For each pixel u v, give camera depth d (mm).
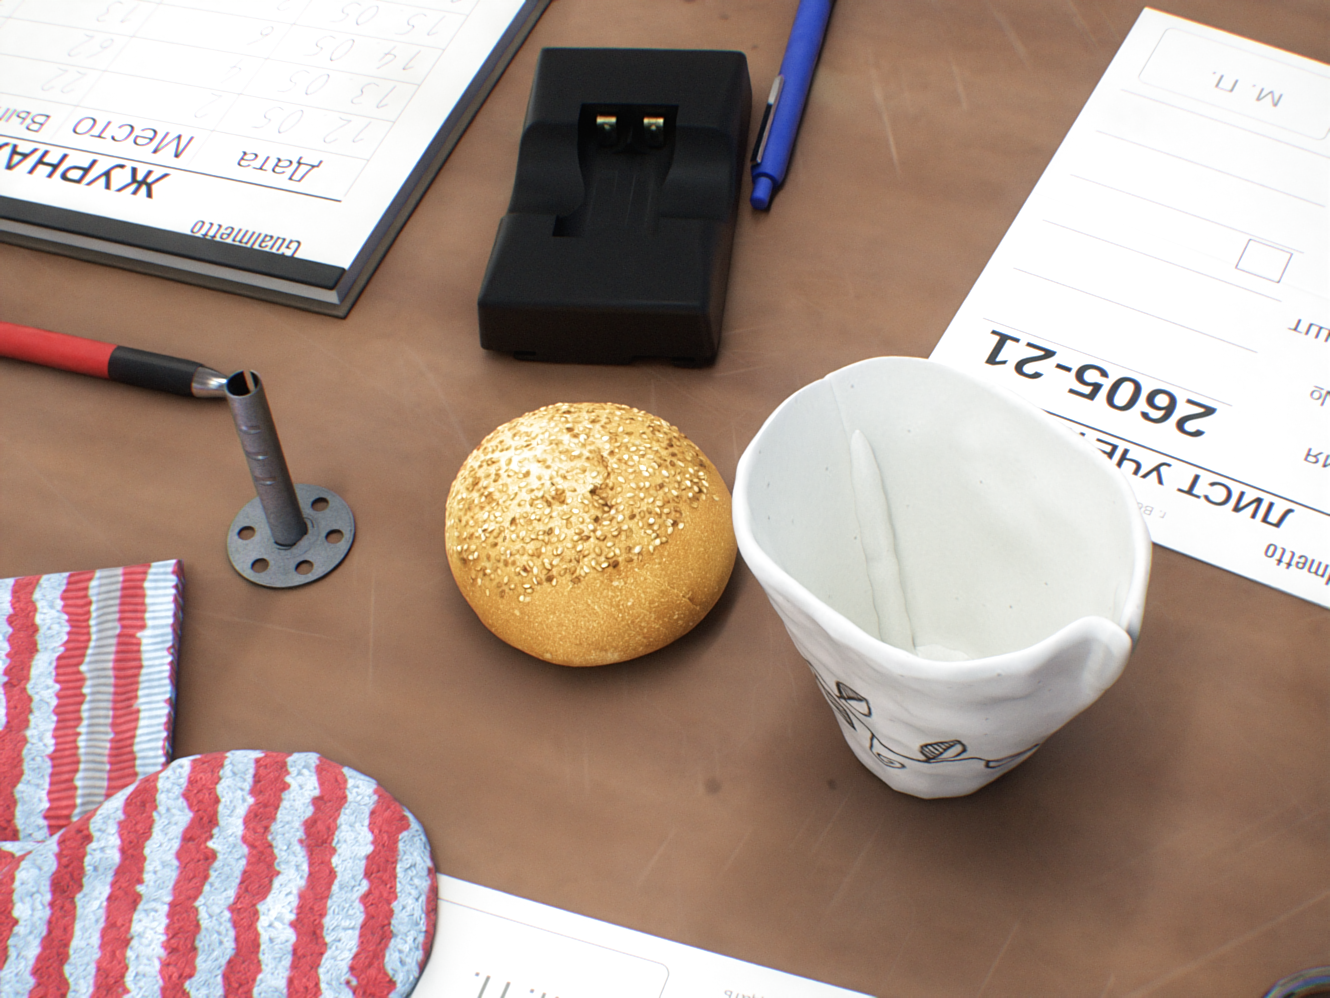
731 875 520
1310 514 573
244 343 640
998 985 497
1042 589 509
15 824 530
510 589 546
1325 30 699
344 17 718
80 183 677
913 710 468
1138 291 627
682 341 612
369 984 498
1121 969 497
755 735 544
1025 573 512
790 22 714
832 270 641
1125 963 498
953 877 516
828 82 694
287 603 579
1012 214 651
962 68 694
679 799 534
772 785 535
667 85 662
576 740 547
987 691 453
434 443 610
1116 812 523
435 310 642
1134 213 647
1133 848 517
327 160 673
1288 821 517
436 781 542
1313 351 609
